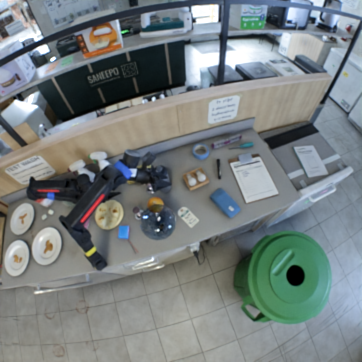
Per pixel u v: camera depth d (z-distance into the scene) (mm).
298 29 831
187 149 1237
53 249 920
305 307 817
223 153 1201
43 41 549
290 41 3387
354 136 2388
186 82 3270
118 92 2877
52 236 961
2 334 1237
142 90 3001
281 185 1050
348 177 2017
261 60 3710
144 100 1297
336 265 1500
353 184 1957
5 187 996
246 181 1077
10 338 1228
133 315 1449
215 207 1012
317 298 830
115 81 2685
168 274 1643
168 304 1496
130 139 1082
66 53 3302
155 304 1500
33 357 1155
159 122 1047
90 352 1247
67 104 2688
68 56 783
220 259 1685
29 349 1196
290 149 1292
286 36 3485
